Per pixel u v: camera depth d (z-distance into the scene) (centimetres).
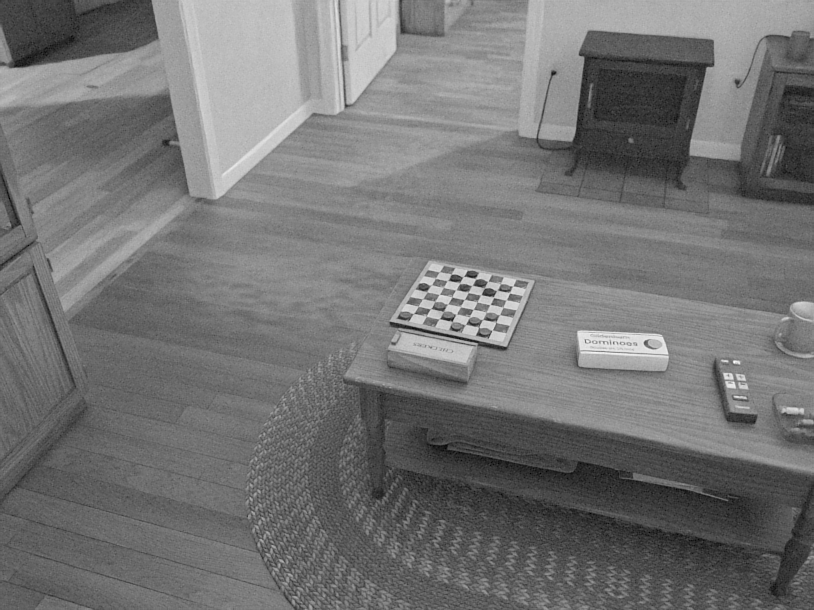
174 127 409.2
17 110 431.1
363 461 212.0
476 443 191.4
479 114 421.1
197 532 193.3
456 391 169.0
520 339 184.1
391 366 175.8
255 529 193.5
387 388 171.1
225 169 346.2
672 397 166.9
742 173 350.8
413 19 541.3
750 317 190.6
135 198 342.5
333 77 410.8
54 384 209.9
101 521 196.3
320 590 179.1
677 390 168.8
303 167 367.5
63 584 181.3
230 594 178.8
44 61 501.1
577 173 359.1
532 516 196.1
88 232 317.9
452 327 185.2
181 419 226.7
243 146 358.5
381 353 180.1
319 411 228.5
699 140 371.3
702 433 157.9
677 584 179.7
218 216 328.3
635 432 158.3
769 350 179.9
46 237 314.8
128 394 235.9
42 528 194.7
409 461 192.6
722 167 364.1
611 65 322.8
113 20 581.9
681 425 159.9
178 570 184.3
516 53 508.7
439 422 178.5
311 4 391.6
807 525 161.1
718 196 340.0
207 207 335.1
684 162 364.9
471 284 201.5
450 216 326.8
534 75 375.9
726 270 290.8
